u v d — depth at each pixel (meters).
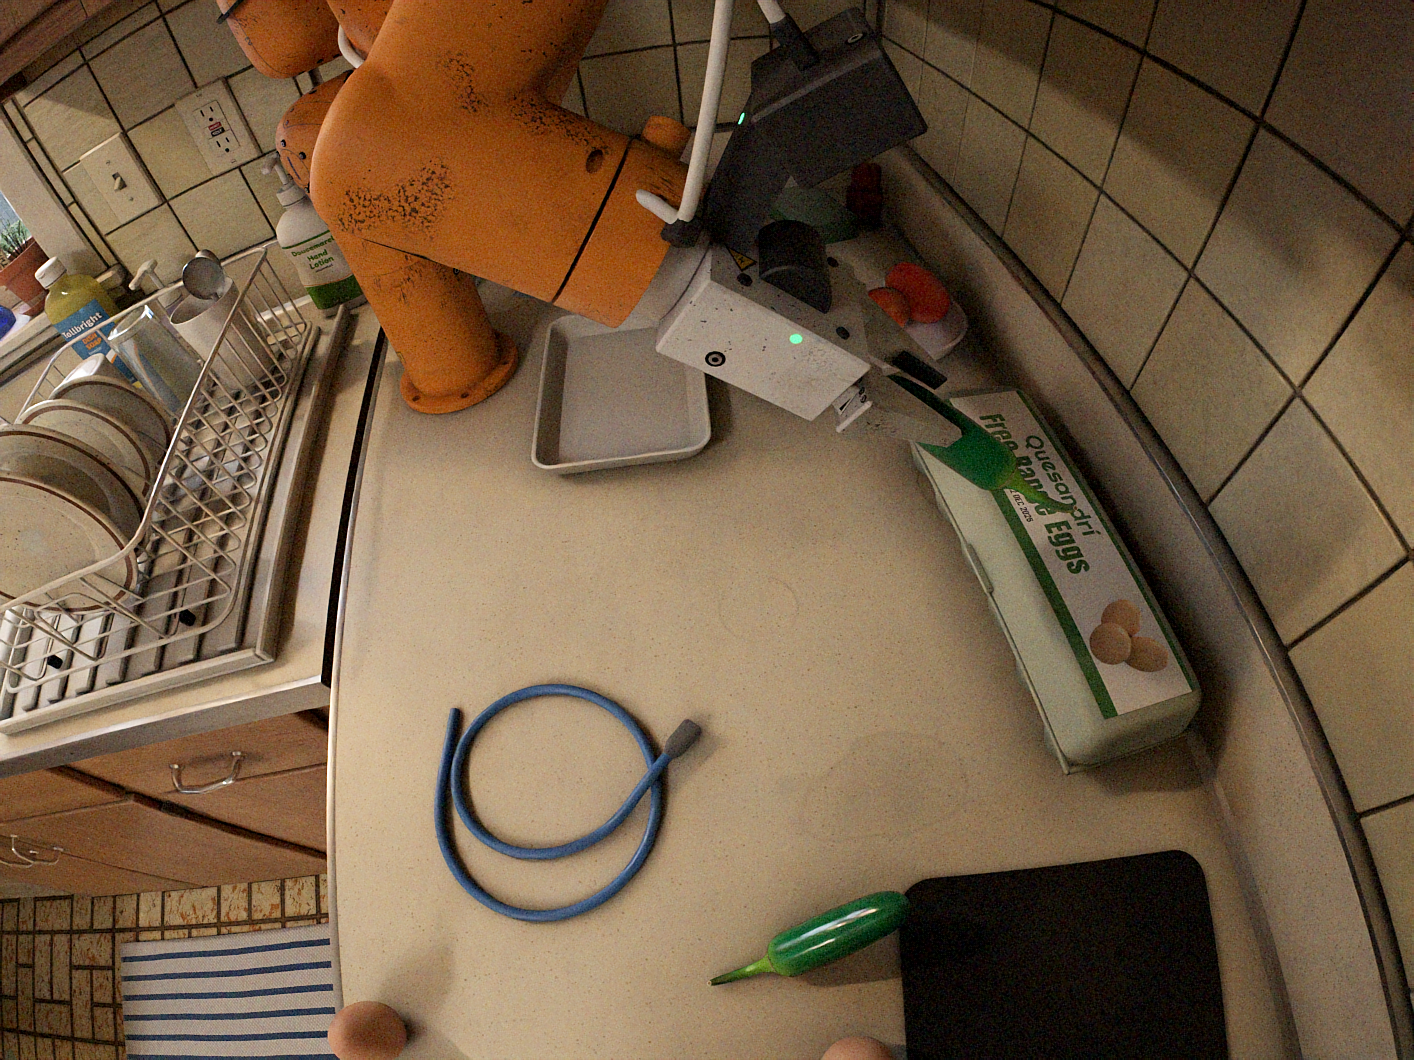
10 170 0.366
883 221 0.692
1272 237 0.241
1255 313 0.275
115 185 0.458
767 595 0.470
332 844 0.405
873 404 0.257
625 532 0.501
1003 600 0.410
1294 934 0.314
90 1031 1.105
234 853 0.943
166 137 0.450
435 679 0.456
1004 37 0.368
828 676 0.441
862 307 0.284
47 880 0.966
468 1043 0.349
